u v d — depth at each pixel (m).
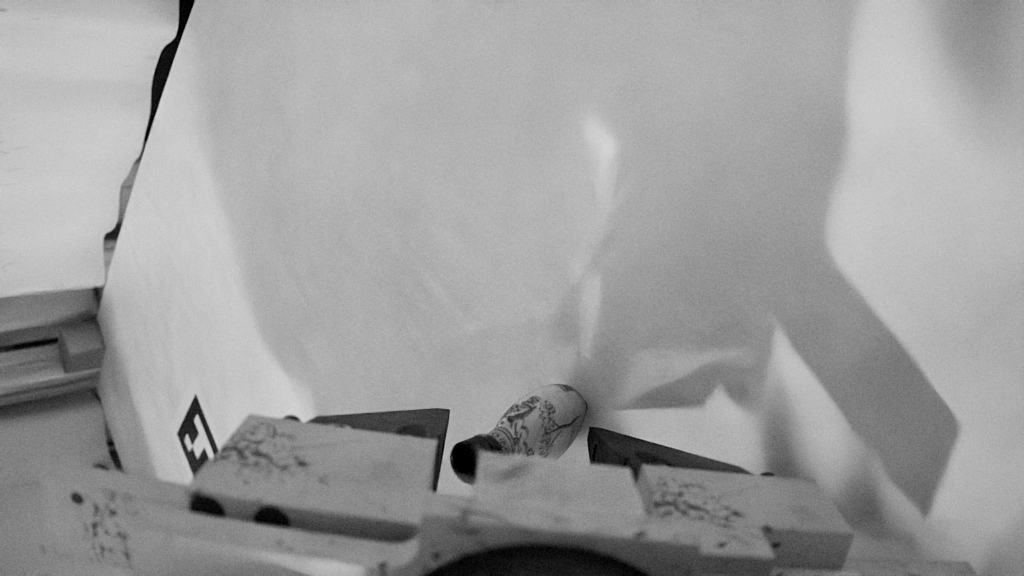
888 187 0.145
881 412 0.151
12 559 0.514
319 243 0.308
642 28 0.183
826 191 0.155
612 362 0.204
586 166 0.202
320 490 0.111
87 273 0.551
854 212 0.151
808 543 0.120
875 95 0.144
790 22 0.155
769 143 0.163
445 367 0.257
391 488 0.115
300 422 0.134
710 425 0.183
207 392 0.424
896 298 0.146
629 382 0.200
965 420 0.138
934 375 0.142
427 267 0.258
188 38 0.390
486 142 0.229
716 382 0.181
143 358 0.511
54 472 0.117
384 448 0.129
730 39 0.166
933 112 0.136
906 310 0.145
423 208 0.255
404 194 0.262
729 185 0.172
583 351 0.211
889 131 0.143
